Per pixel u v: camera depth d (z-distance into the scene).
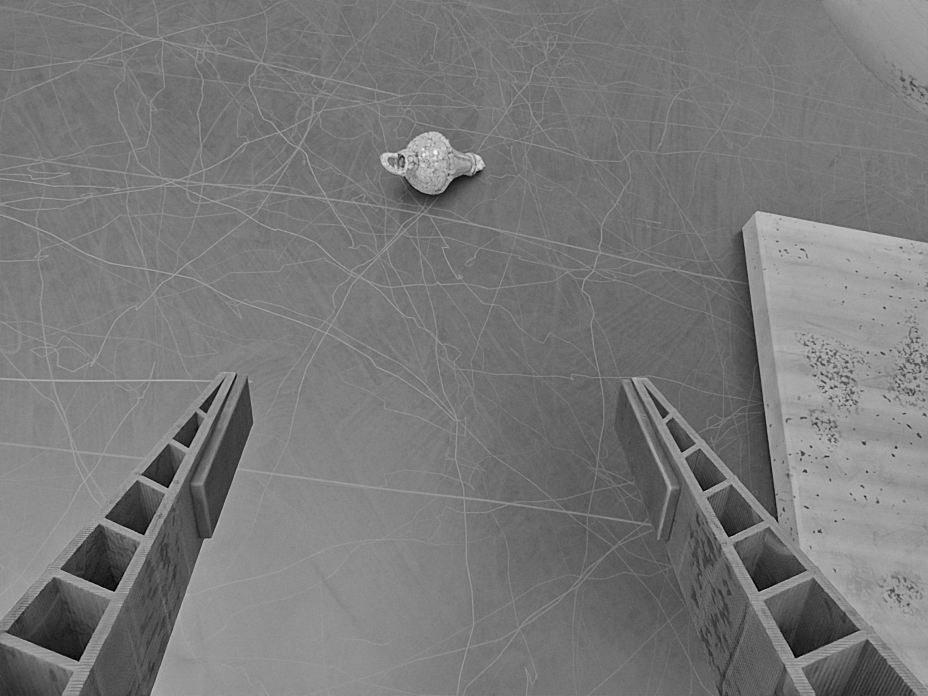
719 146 0.343
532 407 0.264
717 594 0.099
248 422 0.138
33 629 0.085
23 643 0.079
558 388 0.269
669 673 0.229
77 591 0.088
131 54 0.309
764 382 0.281
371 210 0.292
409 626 0.222
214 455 0.115
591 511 0.249
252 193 0.286
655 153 0.334
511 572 0.235
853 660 0.086
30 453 0.227
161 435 0.237
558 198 0.312
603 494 0.253
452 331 0.273
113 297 0.256
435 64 0.337
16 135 0.281
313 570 0.225
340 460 0.243
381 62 0.332
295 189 0.291
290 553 0.226
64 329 0.248
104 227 0.268
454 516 0.241
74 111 0.290
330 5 0.343
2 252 0.257
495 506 0.244
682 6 0.388
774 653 0.083
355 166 0.301
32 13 0.310
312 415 0.248
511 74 0.342
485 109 0.329
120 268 0.262
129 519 0.105
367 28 0.340
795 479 0.253
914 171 0.358
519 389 0.266
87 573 0.096
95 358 0.245
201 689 0.206
